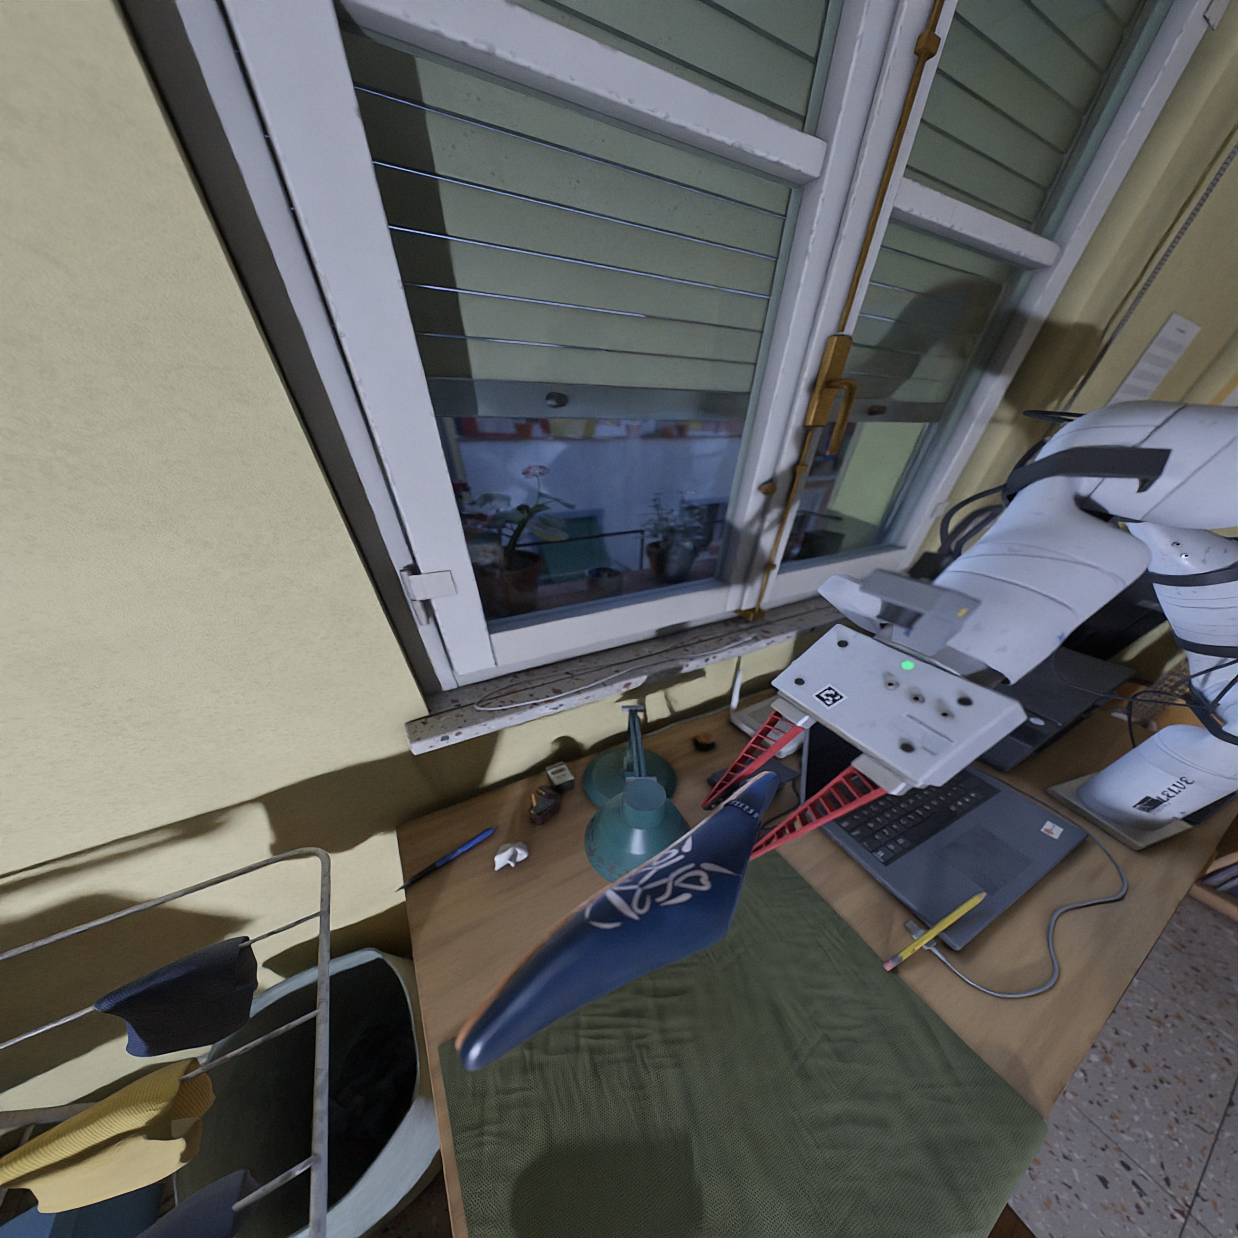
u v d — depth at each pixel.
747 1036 0.406
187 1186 0.480
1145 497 0.213
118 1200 0.611
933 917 0.495
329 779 0.520
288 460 0.317
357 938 0.775
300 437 0.312
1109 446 0.213
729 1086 0.376
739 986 0.442
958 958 0.469
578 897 0.521
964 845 0.580
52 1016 0.539
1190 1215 0.670
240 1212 0.281
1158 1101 0.782
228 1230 0.228
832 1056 0.395
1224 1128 0.753
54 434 0.257
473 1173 0.331
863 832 0.594
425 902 0.513
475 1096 0.368
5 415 0.245
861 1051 0.398
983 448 0.824
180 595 0.336
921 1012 0.425
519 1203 0.318
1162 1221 0.664
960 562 0.240
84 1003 0.552
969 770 0.704
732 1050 0.397
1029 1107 0.365
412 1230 0.645
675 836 0.427
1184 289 0.773
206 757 0.428
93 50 0.195
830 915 0.506
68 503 0.277
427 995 0.431
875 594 0.195
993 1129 0.353
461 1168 0.333
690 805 0.646
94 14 0.191
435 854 0.568
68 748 0.364
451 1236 0.641
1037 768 0.727
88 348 0.244
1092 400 0.864
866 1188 0.327
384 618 0.428
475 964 0.456
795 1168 0.335
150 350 0.255
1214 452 0.191
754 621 0.790
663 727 0.840
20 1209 0.656
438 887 0.529
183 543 0.317
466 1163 0.335
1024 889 0.527
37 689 0.329
